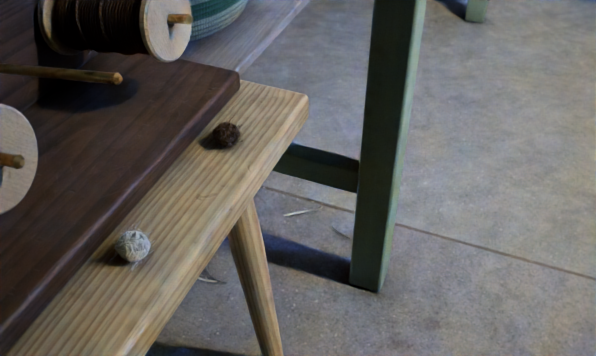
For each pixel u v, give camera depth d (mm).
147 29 487
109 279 430
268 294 754
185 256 448
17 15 511
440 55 1580
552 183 1198
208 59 1071
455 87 1463
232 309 963
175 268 439
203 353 901
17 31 515
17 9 509
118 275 433
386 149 814
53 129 528
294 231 1094
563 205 1149
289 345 913
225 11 1107
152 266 440
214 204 490
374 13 708
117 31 505
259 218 1119
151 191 501
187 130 534
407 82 746
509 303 973
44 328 398
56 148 508
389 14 701
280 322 945
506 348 909
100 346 388
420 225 1107
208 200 493
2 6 493
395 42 719
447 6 1805
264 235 1086
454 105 1404
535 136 1315
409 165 1237
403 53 723
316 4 1807
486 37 1659
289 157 903
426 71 1518
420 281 1008
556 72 1522
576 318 951
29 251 420
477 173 1219
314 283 1004
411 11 689
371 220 899
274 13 1210
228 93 592
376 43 729
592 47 1624
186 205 489
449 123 1350
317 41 1632
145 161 495
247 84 627
